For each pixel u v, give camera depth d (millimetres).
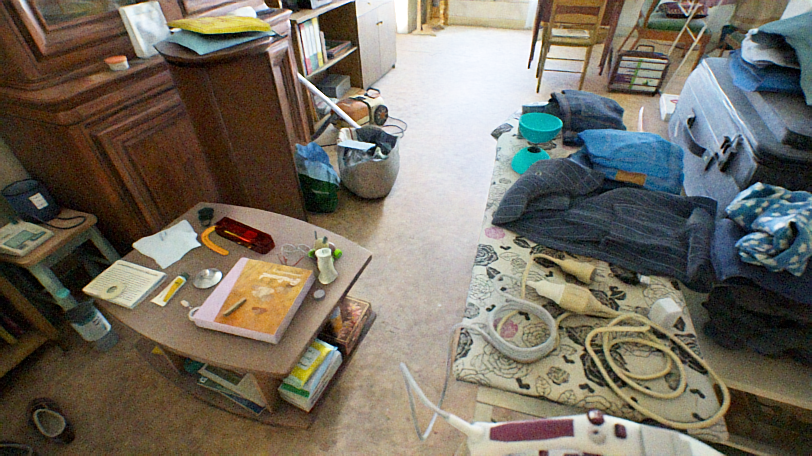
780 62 921
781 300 658
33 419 1307
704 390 605
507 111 3255
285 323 1115
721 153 923
